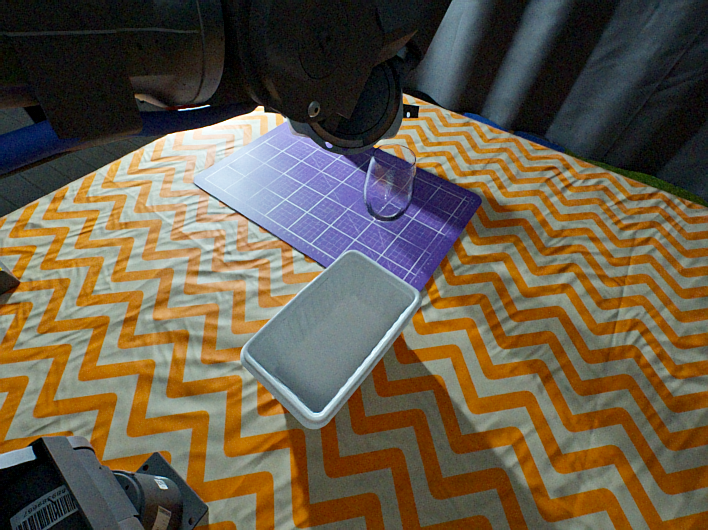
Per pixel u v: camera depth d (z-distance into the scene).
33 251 0.481
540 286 0.484
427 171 0.638
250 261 0.488
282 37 0.101
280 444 0.345
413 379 0.393
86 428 0.346
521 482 0.334
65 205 0.540
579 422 0.372
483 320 0.445
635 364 0.417
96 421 0.350
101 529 0.185
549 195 0.611
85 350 0.396
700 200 1.855
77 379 0.375
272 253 0.499
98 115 0.083
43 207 0.535
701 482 0.341
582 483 0.336
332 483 0.326
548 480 0.336
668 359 0.423
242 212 0.545
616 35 0.563
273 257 0.494
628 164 0.661
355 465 0.337
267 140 0.673
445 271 0.493
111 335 0.409
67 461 0.206
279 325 0.354
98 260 0.476
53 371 0.379
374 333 0.425
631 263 0.519
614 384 0.400
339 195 0.581
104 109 0.083
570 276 0.498
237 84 0.117
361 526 0.307
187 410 0.361
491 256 0.515
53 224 0.514
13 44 0.066
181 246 0.499
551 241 0.540
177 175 0.598
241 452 0.339
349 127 0.187
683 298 0.482
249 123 0.712
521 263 0.509
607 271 0.507
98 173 0.591
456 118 0.764
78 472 0.206
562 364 0.412
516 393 0.388
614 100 0.606
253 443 0.344
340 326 0.429
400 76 0.179
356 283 0.437
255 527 0.303
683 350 0.432
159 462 0.326
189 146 0.652
